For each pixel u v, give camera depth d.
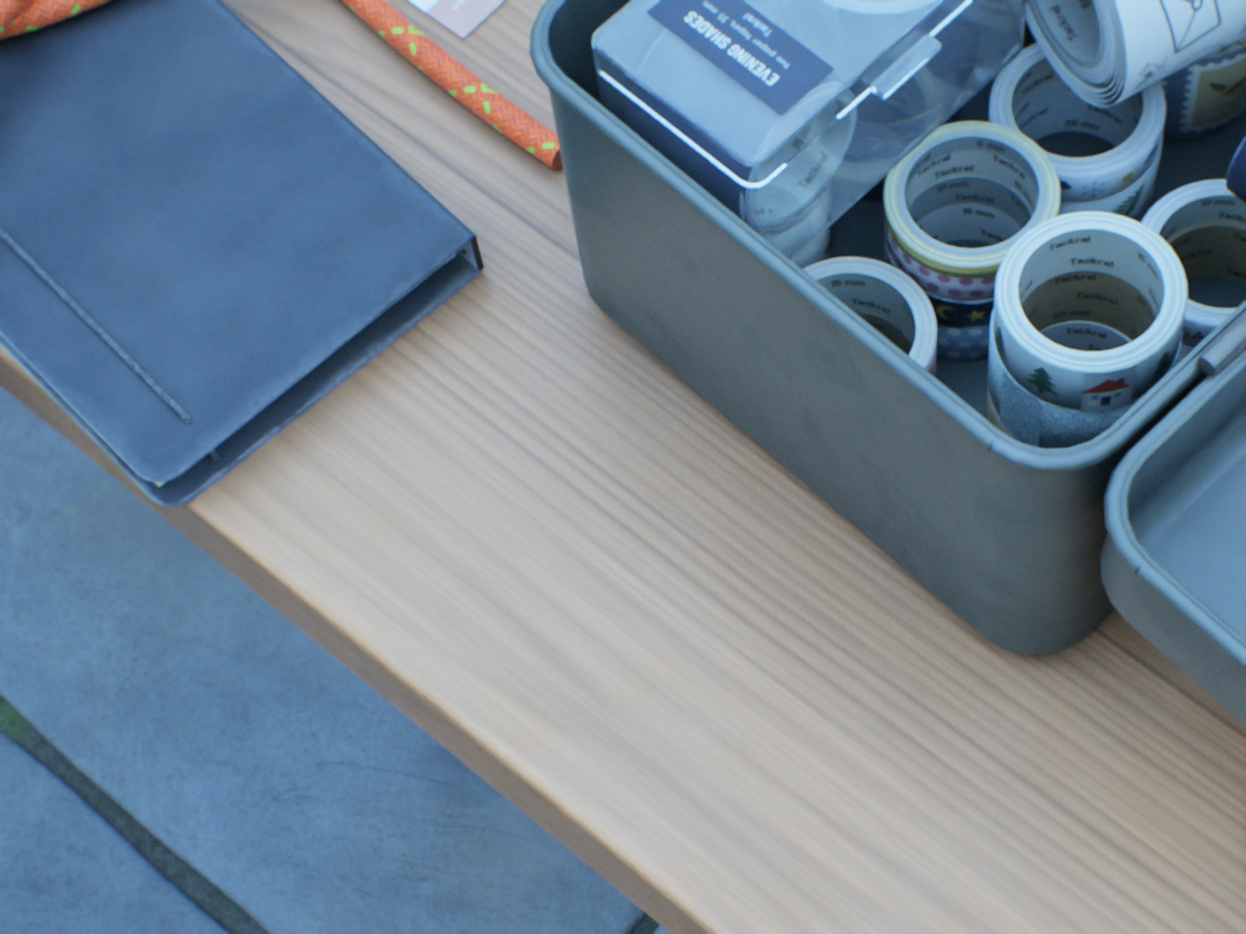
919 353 0.580
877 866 0.562
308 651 1.432
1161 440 0.501
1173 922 0.552
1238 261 0.612
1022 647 0.573
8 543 1.475
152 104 0.647
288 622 1.441
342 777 1.396
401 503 0.609
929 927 0.555
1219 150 0.636
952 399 0.508
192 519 0.619
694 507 0.604
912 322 0.589
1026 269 0.550
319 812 1.388
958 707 0.577
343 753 1.403
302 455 0.617
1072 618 0.564
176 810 1.393
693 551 0.599
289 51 0.671
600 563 0.599
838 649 0.586
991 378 0.566
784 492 0.605
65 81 0.652
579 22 0.568
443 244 0.623
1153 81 0.576
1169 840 0.560
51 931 1.368
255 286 0.622
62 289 0.626
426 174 0.652
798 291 0.523
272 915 1.363
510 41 0.669
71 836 1.391
